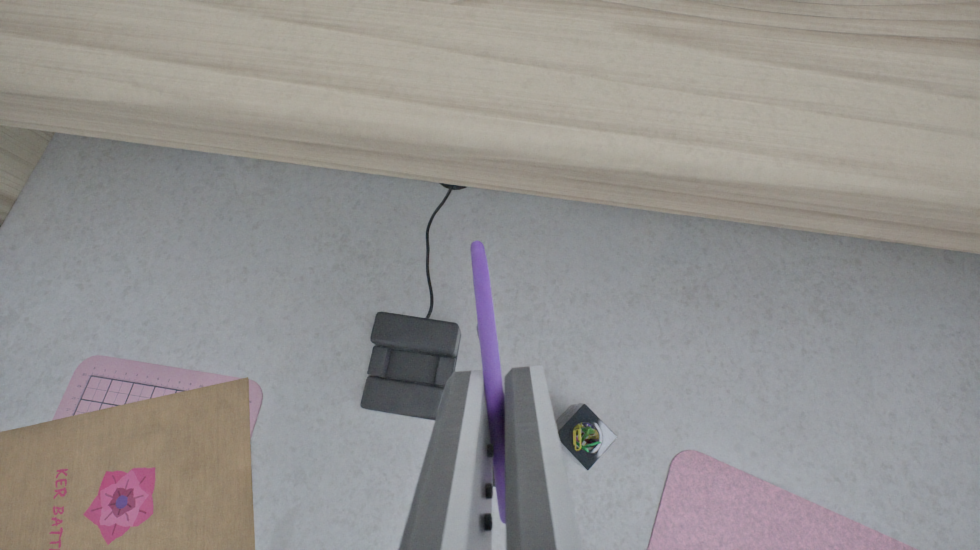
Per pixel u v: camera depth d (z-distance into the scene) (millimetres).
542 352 470
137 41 165
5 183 523
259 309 489
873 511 416
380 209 529
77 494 424
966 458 431
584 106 153
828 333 474
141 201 536
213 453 436
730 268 500
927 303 484
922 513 415
